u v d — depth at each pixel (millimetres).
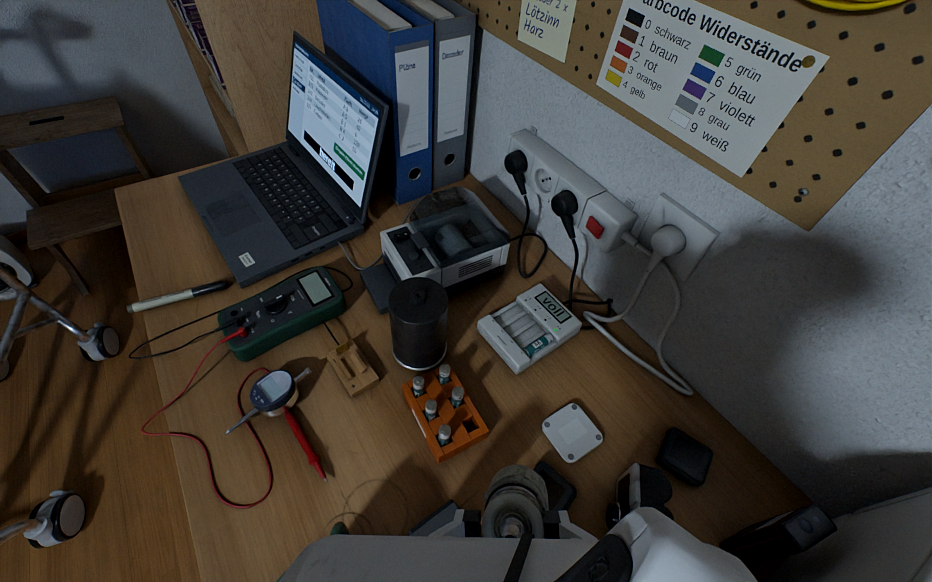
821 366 470
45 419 1308
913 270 376
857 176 366
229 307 642
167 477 1218
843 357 448
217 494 511
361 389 595
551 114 669
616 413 601
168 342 641
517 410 598
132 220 801
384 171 853
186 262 742
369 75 733
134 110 1659
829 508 528
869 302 411
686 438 565
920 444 423
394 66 659
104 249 1751
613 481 543
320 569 194
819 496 533
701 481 531
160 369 613
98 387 1378
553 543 206
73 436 1280
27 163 1596
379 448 556
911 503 407
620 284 684
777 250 462
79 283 1588
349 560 201
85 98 1559
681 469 539
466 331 678
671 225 552
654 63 475
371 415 584
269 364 625
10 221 1688
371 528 498
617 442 575
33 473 1213
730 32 403
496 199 887
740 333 536
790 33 367
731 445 580
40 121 1438
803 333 472
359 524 500
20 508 1159
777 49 378
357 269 749
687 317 596
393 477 534
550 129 684
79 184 1725
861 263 404
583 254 732
